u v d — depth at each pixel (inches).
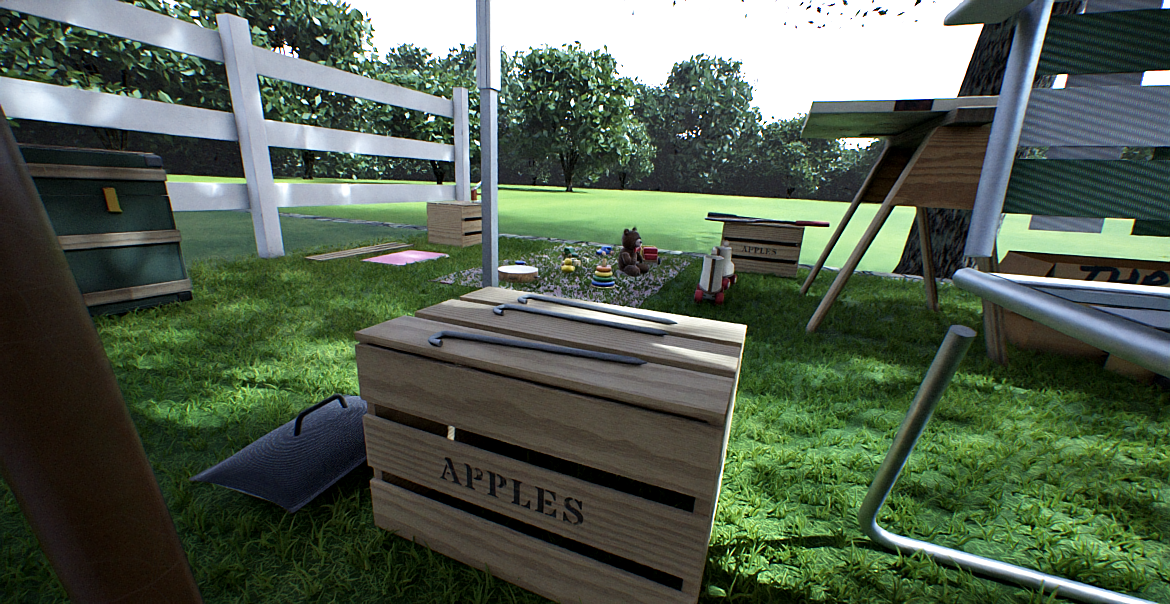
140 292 58.13
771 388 44.92
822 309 61.18
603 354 19.79
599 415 17.59
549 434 18.77
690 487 16.87
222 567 21.30
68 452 4.72
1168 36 16.14
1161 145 16.36
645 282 90.41
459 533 22.60
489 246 33.39
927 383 19.51
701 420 28.33
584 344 21.83
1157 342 9.91
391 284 79.03
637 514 18.11
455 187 155.46
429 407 21.08
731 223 115.69
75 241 52.22
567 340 22.15
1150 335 10.18
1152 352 9.88
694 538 17.38
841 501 28.51
